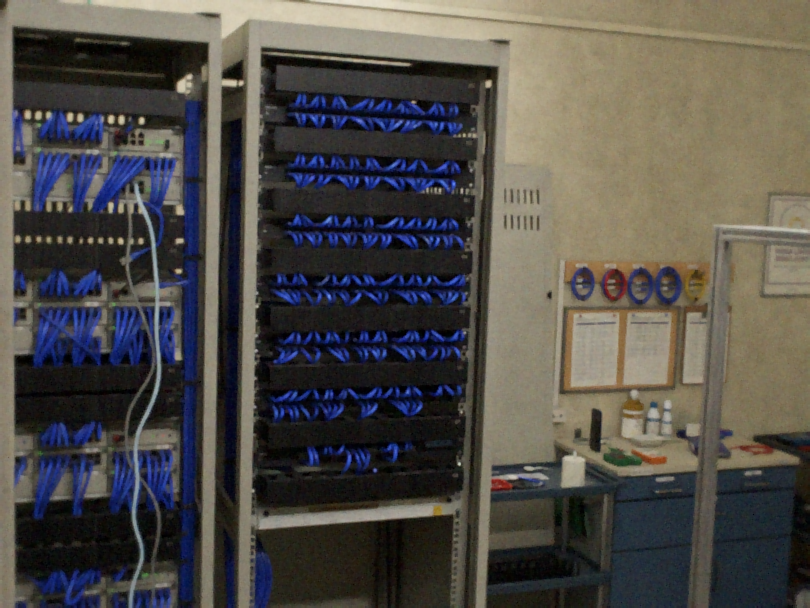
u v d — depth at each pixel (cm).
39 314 200.6
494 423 389.0
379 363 214.1
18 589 205.0
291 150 202.6
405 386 223.4
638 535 376.8
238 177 224.1
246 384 203.4
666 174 418.4
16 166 196.3
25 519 198.5
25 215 192.1
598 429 393.5
